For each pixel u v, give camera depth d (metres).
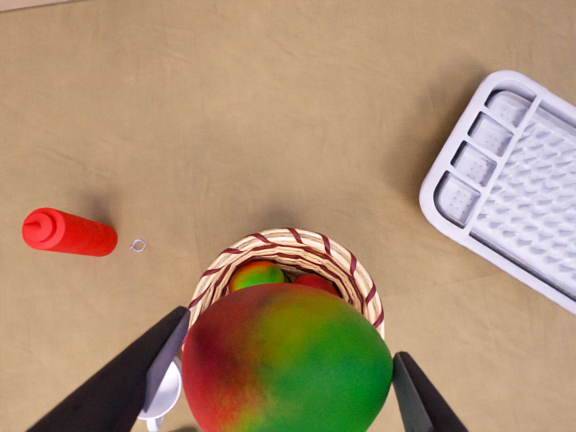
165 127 0.649
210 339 0.111
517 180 0.610
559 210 0.587
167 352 0.100
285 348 0.097
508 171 0.612
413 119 0.667
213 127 0.652
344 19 0.696
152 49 0.673
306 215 0.631
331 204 0.636
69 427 0.067
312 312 0.107
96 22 0.679
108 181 0.630
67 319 0.591
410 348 0.600
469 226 0.561
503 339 0.607
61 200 0.622
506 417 0.587
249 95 0.664
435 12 0.705
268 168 0.643
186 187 0.633
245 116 0.658
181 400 0.576
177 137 0.647
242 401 0.097
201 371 0.108
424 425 0.091
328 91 0.671
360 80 0.676
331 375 0.094
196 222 0.623
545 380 0.598
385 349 0.109
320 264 0.496
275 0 0.698
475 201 0.593
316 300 0.114
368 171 0.648
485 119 0.613
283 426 0.094
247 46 0.680
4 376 0.573
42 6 0.681
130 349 0.093
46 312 0.591
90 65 0.664
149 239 0.616
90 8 0.683
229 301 0.123
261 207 0.631
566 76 0.692
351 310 0.116
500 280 0.623
